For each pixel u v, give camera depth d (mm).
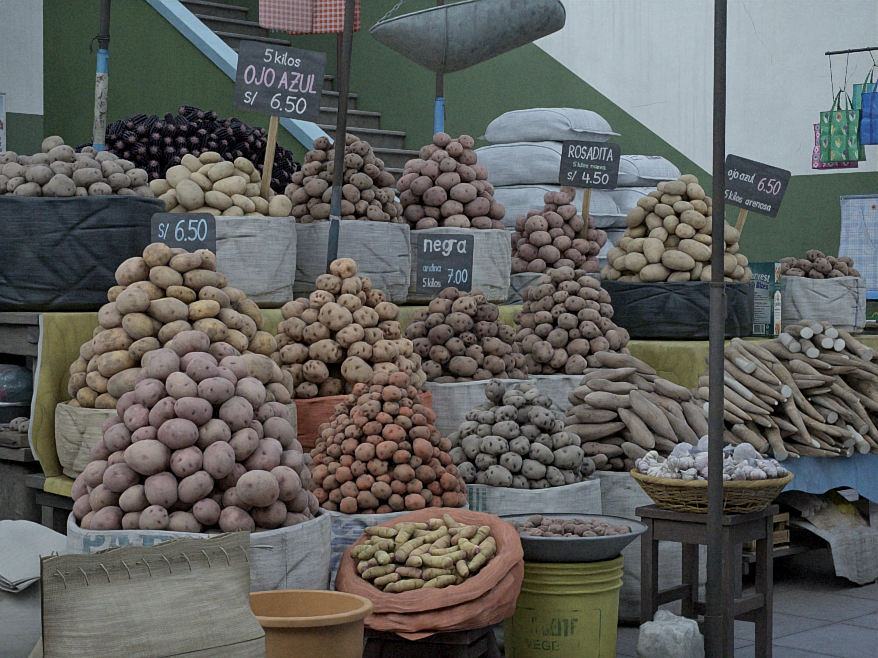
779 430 5510
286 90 5361
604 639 3996
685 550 4659
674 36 13284
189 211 5278
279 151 6308
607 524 4108
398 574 3685
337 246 5464
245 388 3725
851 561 5592
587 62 13920
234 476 3609
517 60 14472
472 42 4758
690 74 13181
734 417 5482
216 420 3630
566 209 6703
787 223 12573
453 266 5548
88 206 4776
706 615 4218
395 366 4830
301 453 3789
